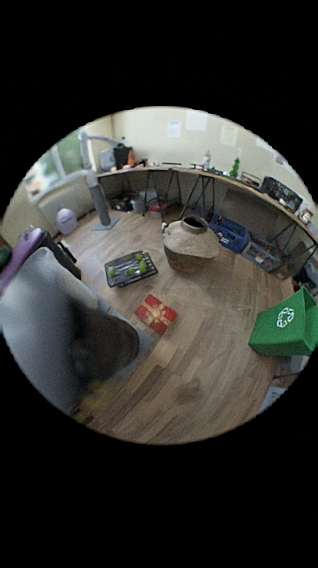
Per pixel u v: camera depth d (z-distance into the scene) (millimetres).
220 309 751
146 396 413
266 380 352
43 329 69
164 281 888
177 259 744
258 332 537
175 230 702
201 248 647
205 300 796
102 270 944
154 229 1299
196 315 733
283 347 279
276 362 416
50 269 123
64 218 1131
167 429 241
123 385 448
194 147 800
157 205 1471
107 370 198
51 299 94
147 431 224
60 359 61
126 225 1371
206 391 419
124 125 639
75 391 121
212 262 1010
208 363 537
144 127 670
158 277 908
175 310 756
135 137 872
